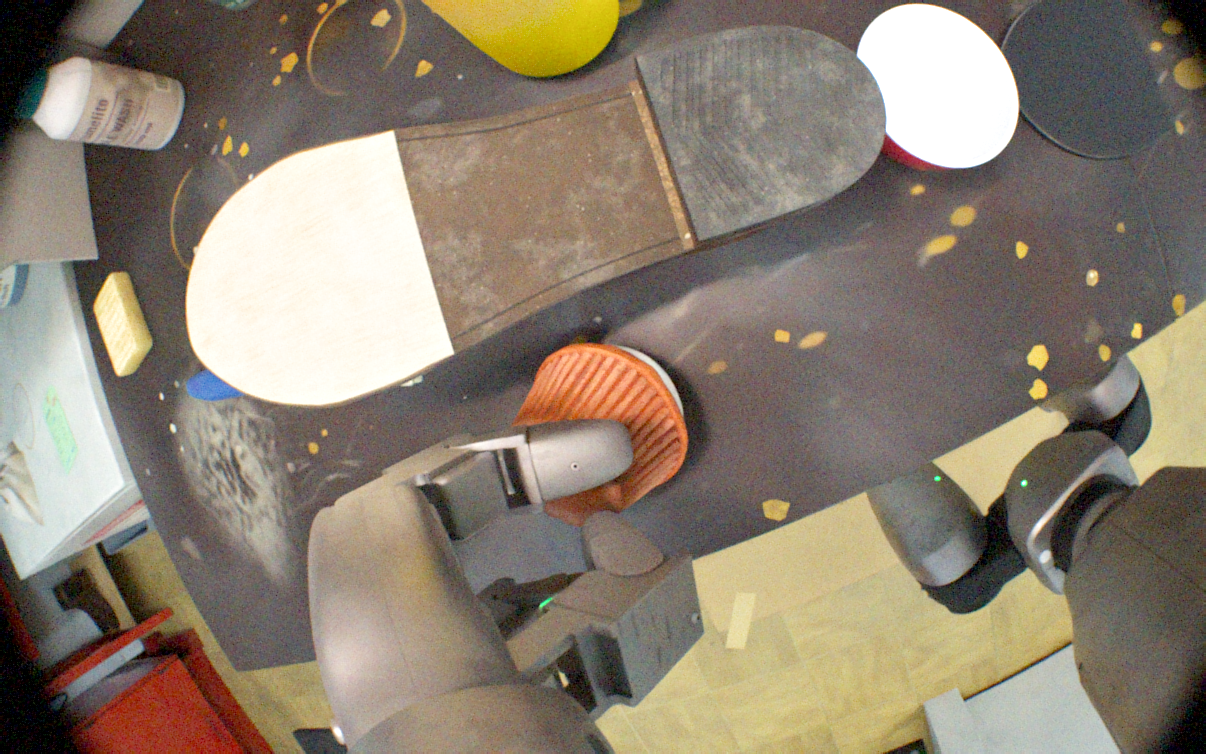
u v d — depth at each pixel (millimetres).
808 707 1281
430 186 195
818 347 279
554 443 183
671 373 293
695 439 296
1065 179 239
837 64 175
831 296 274
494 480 176
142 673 1364
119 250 350
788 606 1241
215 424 352
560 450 183
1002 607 1159
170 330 348
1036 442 1086
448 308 199
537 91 280
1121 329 245
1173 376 989
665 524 306
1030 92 230
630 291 290
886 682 1238
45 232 296
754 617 1258
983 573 452
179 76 316
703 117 179
